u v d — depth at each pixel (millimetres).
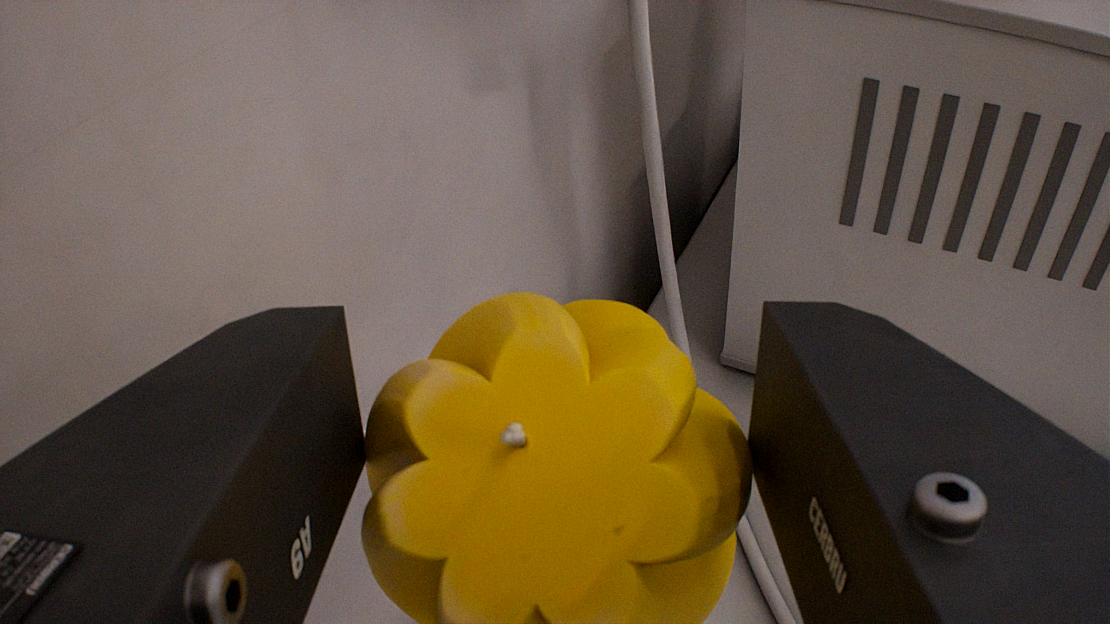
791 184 264
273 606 70
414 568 83
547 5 252
